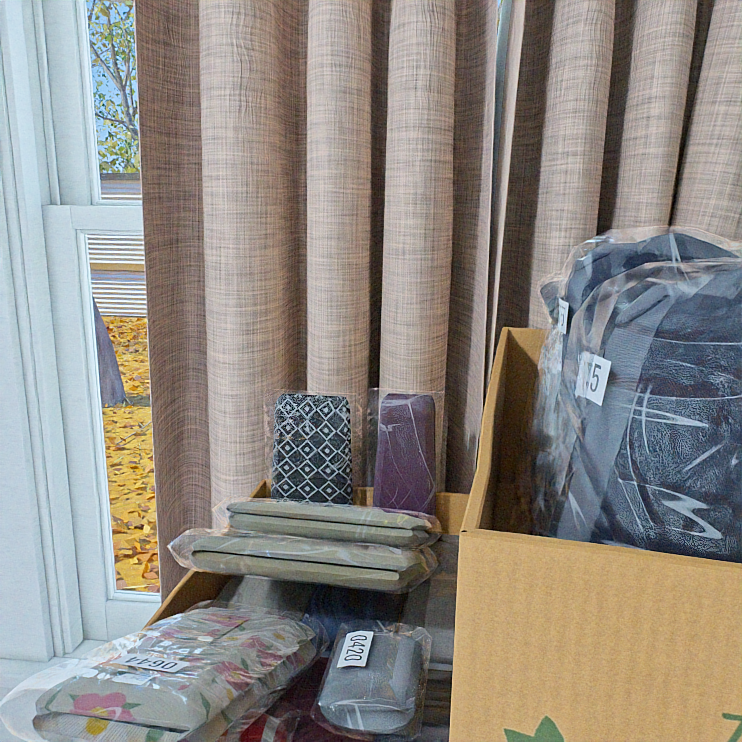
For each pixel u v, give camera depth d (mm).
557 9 682
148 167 764
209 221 743
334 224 721
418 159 695
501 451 753
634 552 264
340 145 704
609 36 667
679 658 268
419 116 686
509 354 727
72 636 1096
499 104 702
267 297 774
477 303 787
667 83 650
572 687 280
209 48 696
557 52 682
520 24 656
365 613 601
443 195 724
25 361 978
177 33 789
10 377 965
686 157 697
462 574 279
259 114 719
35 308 963
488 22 729
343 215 723
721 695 268
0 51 883
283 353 829
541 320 737
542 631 277
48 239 980
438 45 678
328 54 682
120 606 1114
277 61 744
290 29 790
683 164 703
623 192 711
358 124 715
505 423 745
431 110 688
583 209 691
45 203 995
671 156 673
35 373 988
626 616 268
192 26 799
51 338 1003
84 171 1003
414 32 670
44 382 991
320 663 541
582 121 669
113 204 1020
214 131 712
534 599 275
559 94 682
